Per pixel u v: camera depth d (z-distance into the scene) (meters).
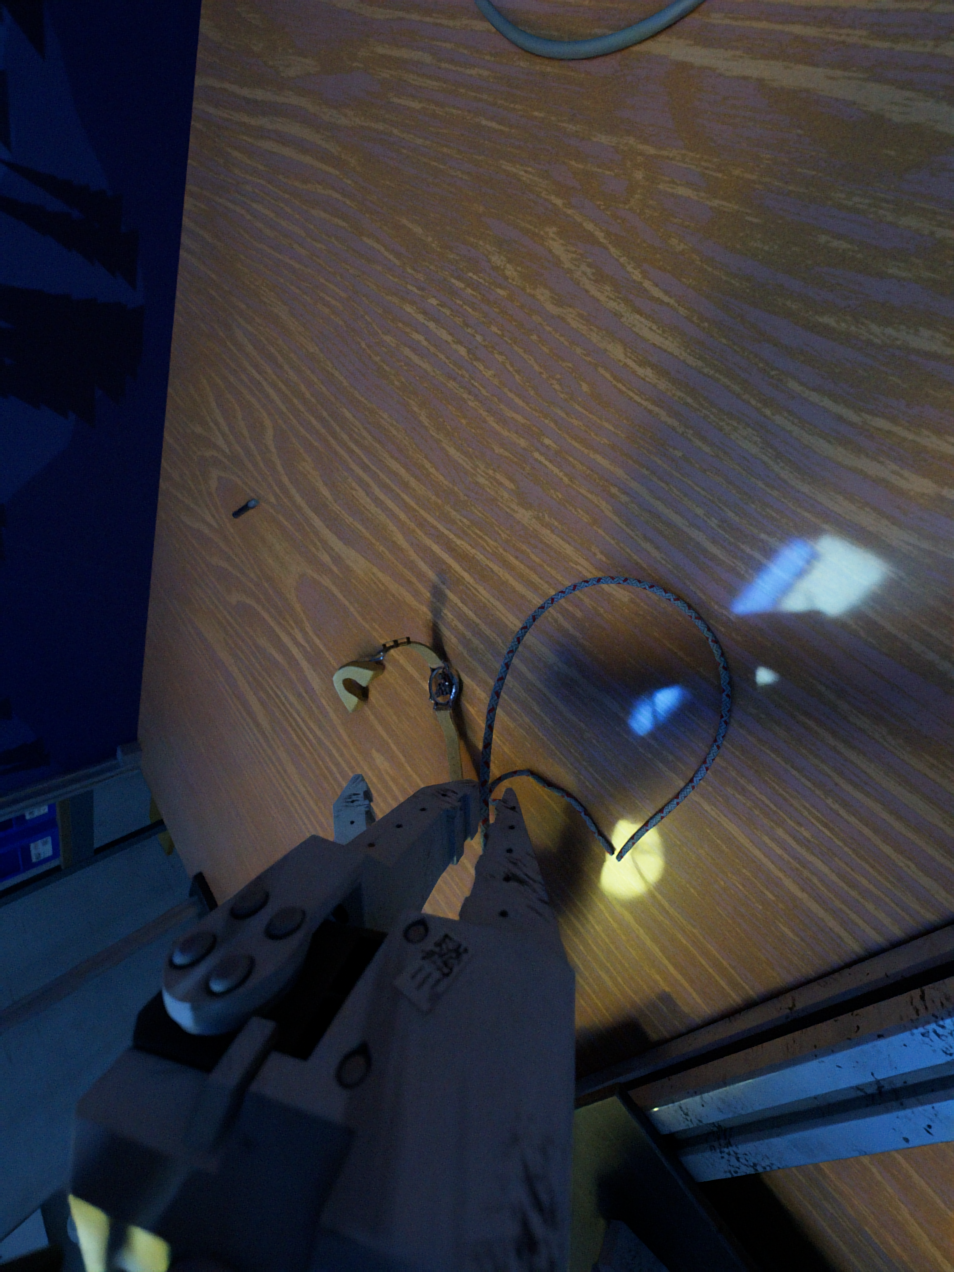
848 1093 0.141
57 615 0.505
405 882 0.105
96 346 0.381
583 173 0.171
